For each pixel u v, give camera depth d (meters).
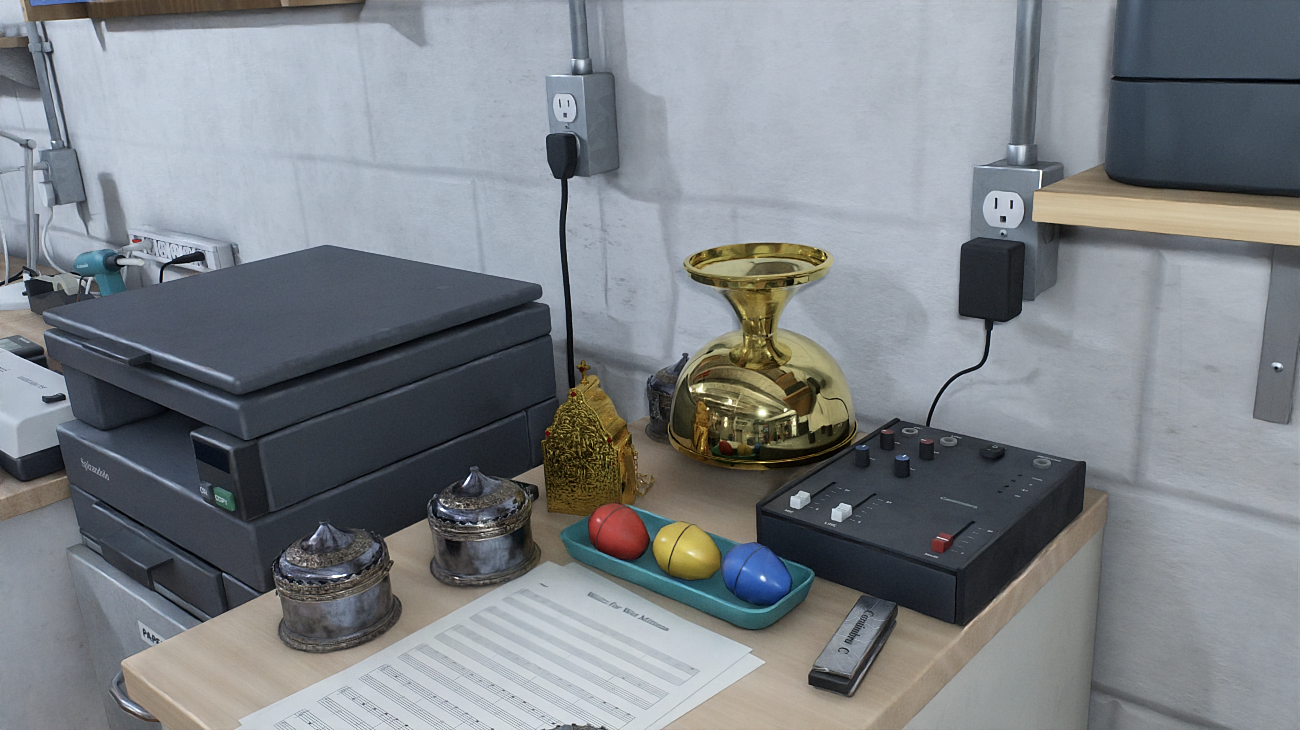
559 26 1.206
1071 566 0.894
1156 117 0.600
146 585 1.031
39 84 2.089
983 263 0.864
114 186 2.065
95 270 1.702
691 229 1.161
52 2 1.782
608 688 0.705
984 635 0.773
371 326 1.017
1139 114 0.606
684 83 1.114
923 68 0.941
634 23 1.135
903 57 0.950
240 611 0.821
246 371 0.911
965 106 0.925
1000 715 0.830
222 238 1.843
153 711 0.748
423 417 1.041
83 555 1.188
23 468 1.221
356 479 1.000
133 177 2.002
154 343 1.003
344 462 0.983
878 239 1.015
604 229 1.246
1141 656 0.956
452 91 1.353
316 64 1.528
